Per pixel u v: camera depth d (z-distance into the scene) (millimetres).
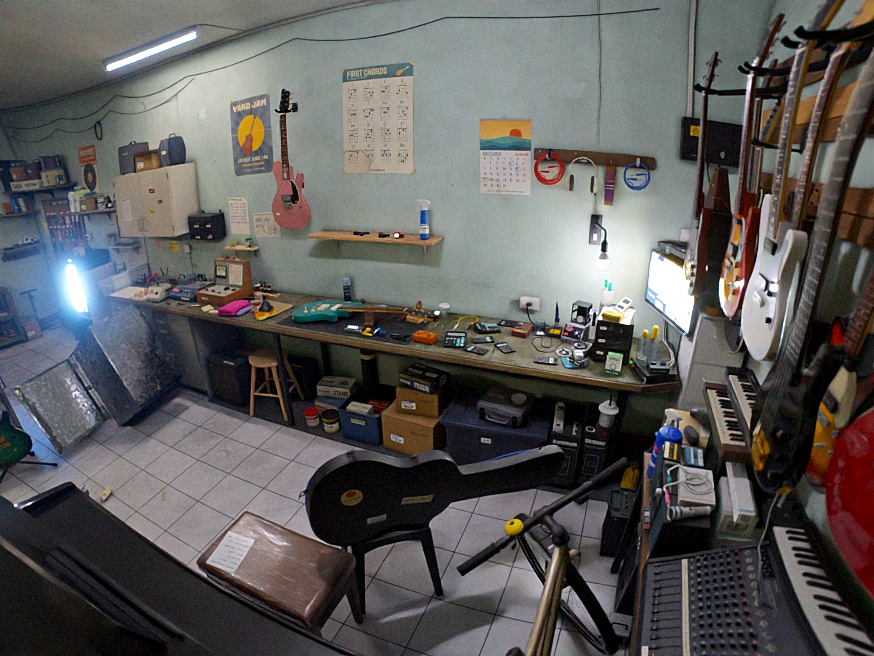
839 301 1086
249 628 989
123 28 2193
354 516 1507
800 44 842
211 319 3065
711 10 1792
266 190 3209
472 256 2841
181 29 2390
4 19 2069
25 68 2817
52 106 3865
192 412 3342
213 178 3355
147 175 3218
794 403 757
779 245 991
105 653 755
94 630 796
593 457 2489
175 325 3333
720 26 1806
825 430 890
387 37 2466
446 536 2298
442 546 2234
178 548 2085
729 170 2084
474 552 2192
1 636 791
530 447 2551
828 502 593
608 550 2073
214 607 1035
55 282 5173
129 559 1132
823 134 1190
